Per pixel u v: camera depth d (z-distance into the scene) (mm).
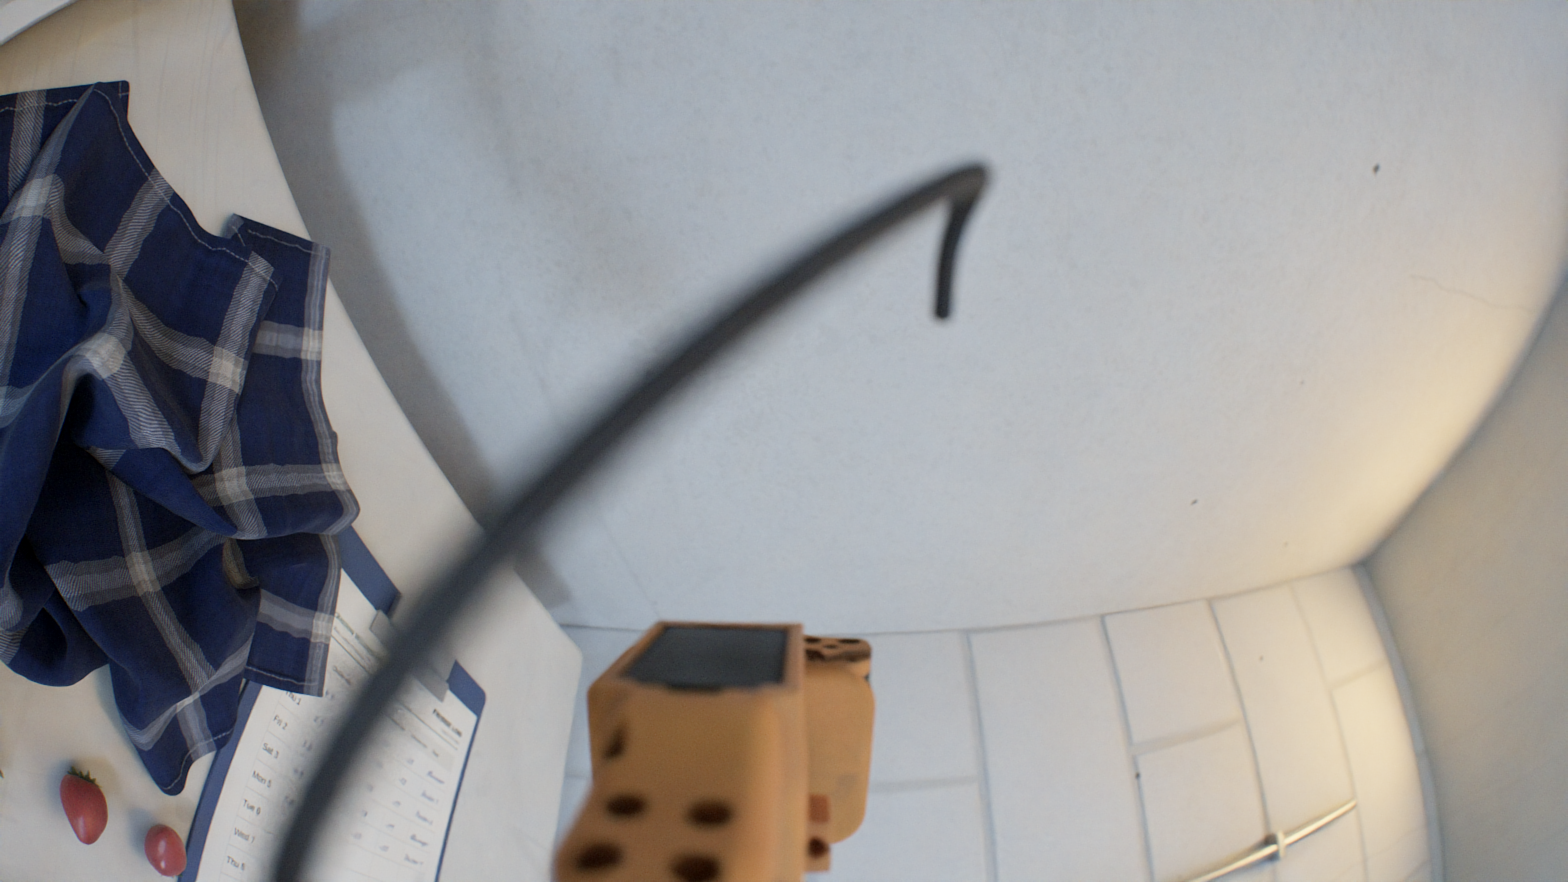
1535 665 245
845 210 335
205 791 122
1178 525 598
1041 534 599
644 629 794
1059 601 733
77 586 74
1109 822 559
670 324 399
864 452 498
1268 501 570
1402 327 354
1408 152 230
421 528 350
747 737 65
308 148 273
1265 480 536
